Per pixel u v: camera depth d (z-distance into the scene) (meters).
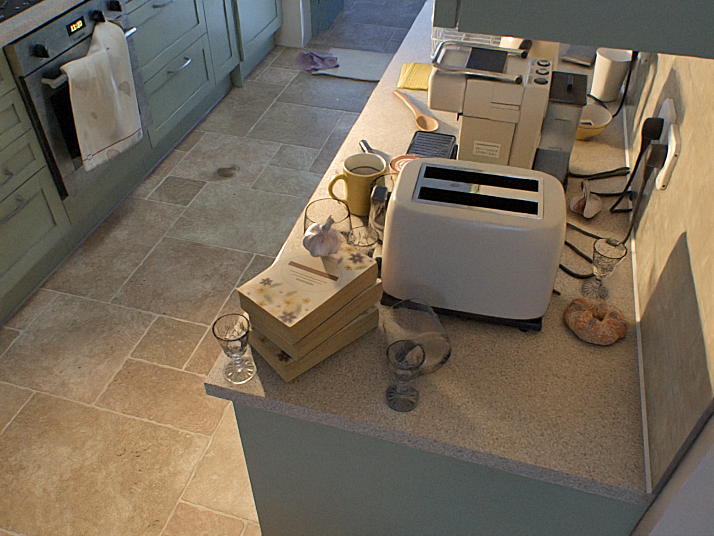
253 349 0.939
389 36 4.155
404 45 1.787
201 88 3.130
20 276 2.161
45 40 2.011
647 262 0.999
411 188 0.905
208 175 2.918
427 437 0.825
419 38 1.825
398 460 0.881
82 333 2.180
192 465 1.799
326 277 0.880
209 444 1.852
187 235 2.586
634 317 0.987
